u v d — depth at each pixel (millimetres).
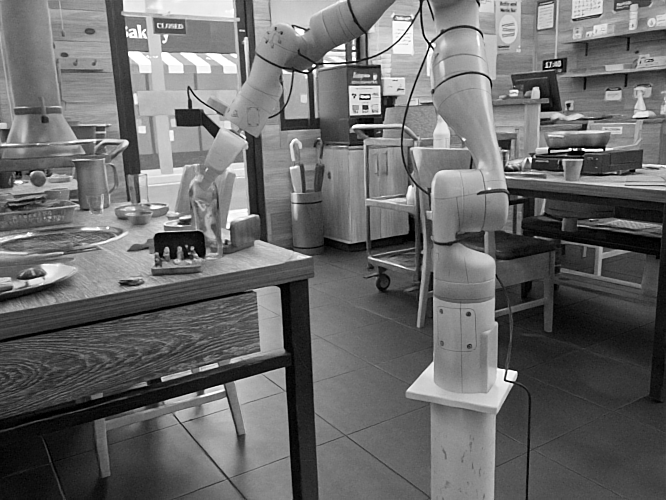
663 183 2057
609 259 4024
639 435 1864
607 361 2415
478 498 951
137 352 1031
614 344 2585
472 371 907
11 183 2769
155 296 1026
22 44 1346
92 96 3773
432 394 917
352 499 1607
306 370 1237
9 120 3551
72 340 970
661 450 1779
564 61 5539
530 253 2602
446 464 949
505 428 1936
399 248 4601
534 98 3811
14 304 946
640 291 2853
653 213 2107
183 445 1909
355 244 4570
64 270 1098
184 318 1067
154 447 1904
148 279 1067
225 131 1089
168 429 2013
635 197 2012
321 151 4403
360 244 4595
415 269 3217
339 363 2497
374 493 1629
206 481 1713
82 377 988
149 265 1173
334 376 2374
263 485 1684
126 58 3877
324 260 4308
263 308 3265
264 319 3085
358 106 4301
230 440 1928
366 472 1726
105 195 1993
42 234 1604
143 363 1040
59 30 3616
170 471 1769
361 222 4493
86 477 1755
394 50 4944
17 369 933
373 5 1045
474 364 905
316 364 2496
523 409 2054
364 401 2156
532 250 2605
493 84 5609
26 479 1757
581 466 1715
